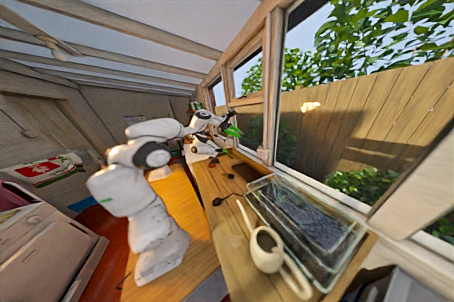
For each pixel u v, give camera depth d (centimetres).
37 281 57.4
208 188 72.4
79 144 188.8
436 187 25.0
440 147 23.1
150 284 40.9
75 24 70.0
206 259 46.8
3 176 94.7
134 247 29.6
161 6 55.6
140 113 262.7
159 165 32.3
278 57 50.0
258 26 50.9
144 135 32.7
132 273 44.1
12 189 74.2
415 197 28.0
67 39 85.4
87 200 124.7
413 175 27.2
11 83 120.8
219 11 56.8
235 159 112.4
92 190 26.4
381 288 33.3
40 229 67.1
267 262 29.4
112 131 251.8
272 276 32.7
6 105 111.3
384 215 34.2
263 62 57.4
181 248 48.2
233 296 29.6
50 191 120.0
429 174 25.2
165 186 96.7
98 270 85.1
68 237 75.0
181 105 296.1
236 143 128.3
